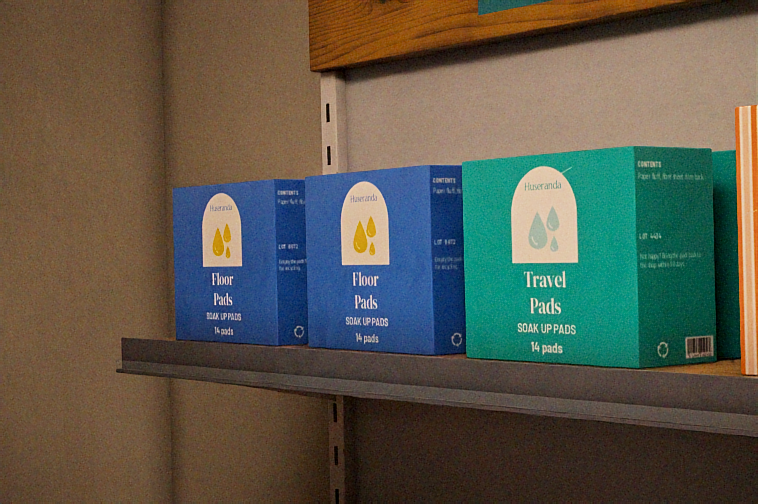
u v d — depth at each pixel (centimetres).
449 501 165.2
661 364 110.8
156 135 220.2
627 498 144.6
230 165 206.9
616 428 145.6
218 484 210.8
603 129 146.3
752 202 101.8
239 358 145.1
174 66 218.2
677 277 112.0
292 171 195.3
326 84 179.1
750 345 102.2
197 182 213.8
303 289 148.4
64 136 211.3
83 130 213.1
